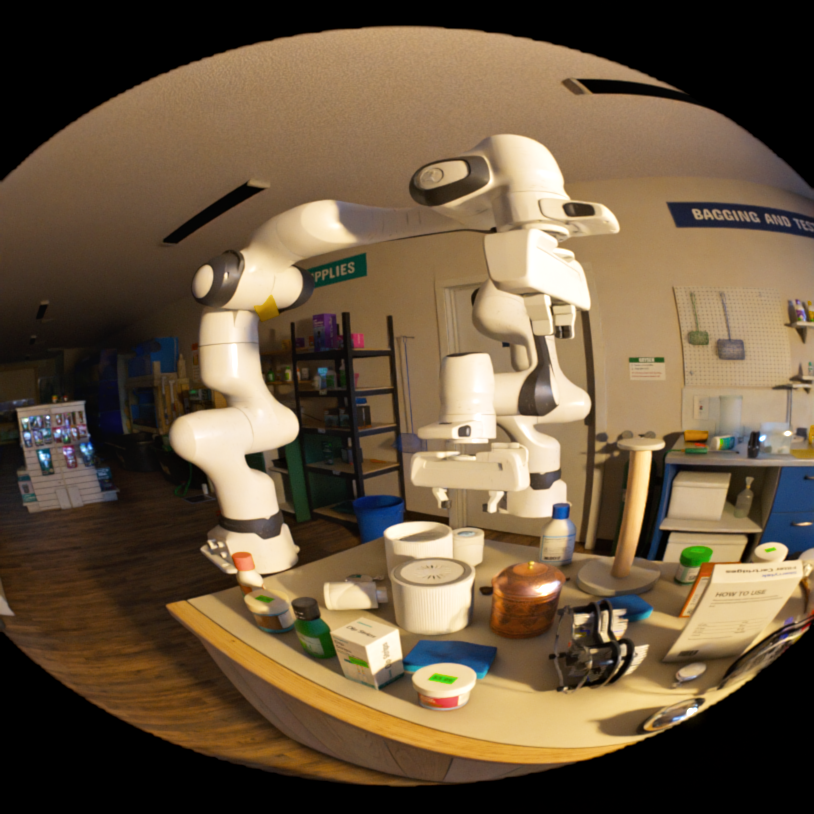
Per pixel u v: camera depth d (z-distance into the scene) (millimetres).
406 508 3238
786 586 242
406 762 321
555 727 239
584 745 164
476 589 671
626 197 1900
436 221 573
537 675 381
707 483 1551
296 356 3109
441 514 3050
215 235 2869
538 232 348
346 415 2953
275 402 805
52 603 1325
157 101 702
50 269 2586
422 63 775
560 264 422
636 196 1858
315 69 776
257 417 766
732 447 1510
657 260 1912
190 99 807
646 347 2065
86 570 1918
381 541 934
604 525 2316
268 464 3369
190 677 1050
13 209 1087
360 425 2932
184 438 670
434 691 308
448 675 340
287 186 2115
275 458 3418
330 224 559
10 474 4222
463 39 477
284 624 524
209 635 487
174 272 3789
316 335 3111
